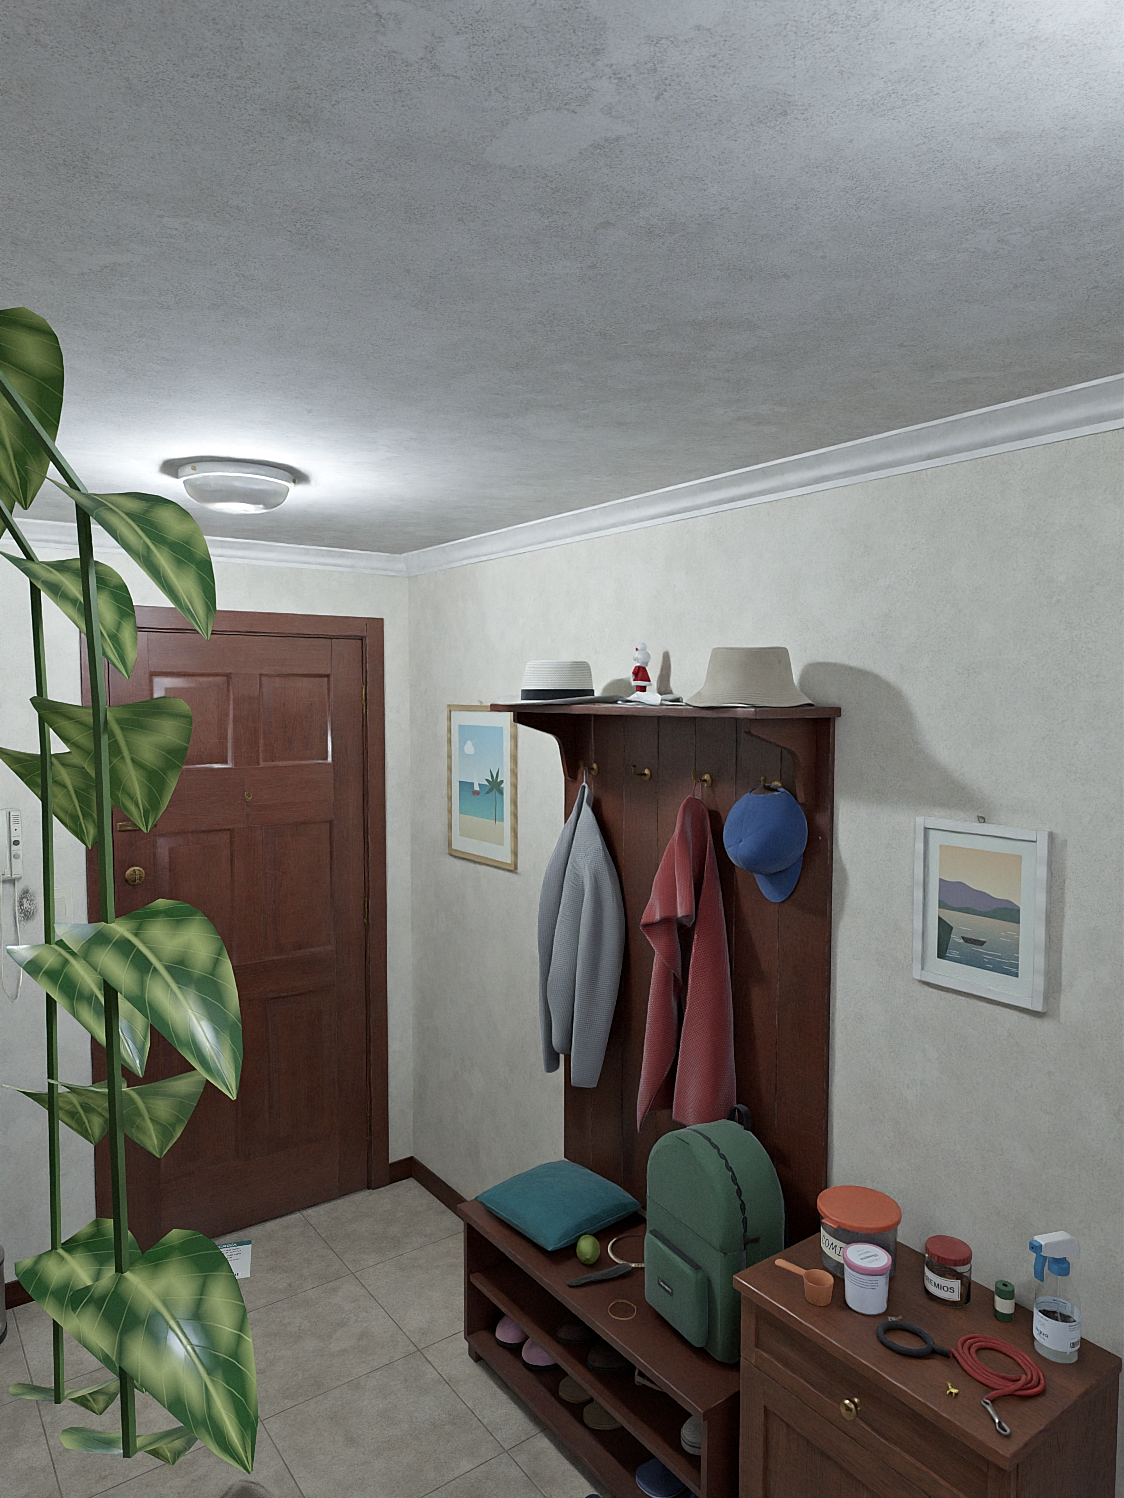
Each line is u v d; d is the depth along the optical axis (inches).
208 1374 10.66
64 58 30.13
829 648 80.92
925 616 73.61
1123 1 27.60
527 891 118.72
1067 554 64.90
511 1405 99.10
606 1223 99.02
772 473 83.31
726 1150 82.23
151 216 40.11
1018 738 68.06
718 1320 79.55
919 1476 61.10
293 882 133.28
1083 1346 64.88
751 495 86.47
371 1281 119.96
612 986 101.48
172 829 123.31
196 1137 127.12
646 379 60.85
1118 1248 63.76
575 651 109.22
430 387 62.49
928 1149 74.96
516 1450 93.21
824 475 79.84
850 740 79.53
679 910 88.41
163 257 43.89
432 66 30.49
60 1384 15.33
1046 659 66.28
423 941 141.13
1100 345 54.82
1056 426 64.54
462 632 129.18
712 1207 79.80
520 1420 97.05
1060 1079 66.48
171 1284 11.16
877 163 36.04
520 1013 120.92
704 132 34.06
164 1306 10.92
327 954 136.59
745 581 88.22
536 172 36.69
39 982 13.58
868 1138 79.43
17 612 111.85
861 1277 67.95
